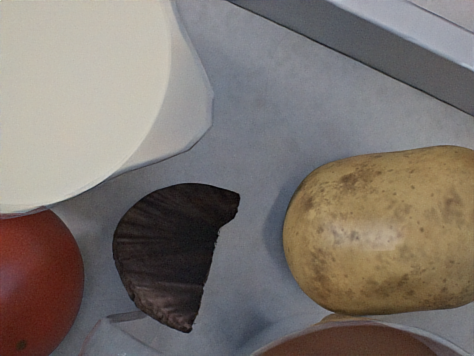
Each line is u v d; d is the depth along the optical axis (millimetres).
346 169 443
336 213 426
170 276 442
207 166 488
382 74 489
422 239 413
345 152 488
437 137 488
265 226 487
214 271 487
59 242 436
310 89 489
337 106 489
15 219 424
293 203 448
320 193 435
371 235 418
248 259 487
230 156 488
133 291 436
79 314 486
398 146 488
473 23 433
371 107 489
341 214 425
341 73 489
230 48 490
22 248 420
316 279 431
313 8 427
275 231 487
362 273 421
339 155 488
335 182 438
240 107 489
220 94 489
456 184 420
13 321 421
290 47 490
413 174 427
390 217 417
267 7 467
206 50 490
